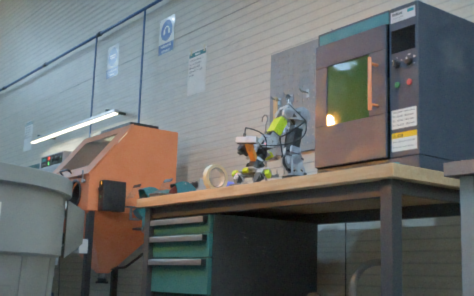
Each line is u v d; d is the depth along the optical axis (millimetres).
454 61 2349
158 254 3133
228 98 4167
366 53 2399
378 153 2294
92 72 5776
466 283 1950
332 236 3326
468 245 1961
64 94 6190
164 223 3086
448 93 2306
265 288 2976
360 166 2369
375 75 2351
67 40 6302
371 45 2385
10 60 7510
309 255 3151
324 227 3378
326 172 2267
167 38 4846
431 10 2307
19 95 7130
